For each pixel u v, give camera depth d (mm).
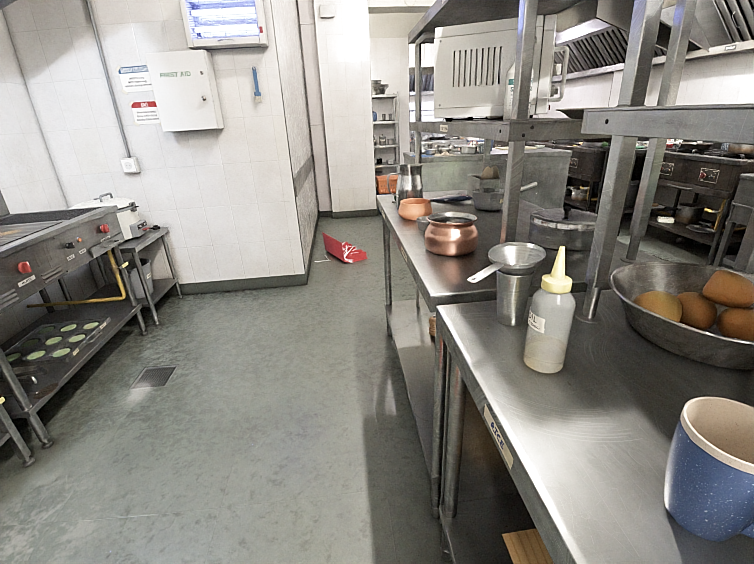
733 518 301
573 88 5593
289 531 1196
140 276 2368
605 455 425
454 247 1036
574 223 1032
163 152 2538
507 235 892
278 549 1144
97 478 1401
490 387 546
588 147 4293
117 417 1711
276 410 1723
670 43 772
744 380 525
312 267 3415
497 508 1017
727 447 351
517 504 1024
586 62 4856
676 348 578
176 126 2349
